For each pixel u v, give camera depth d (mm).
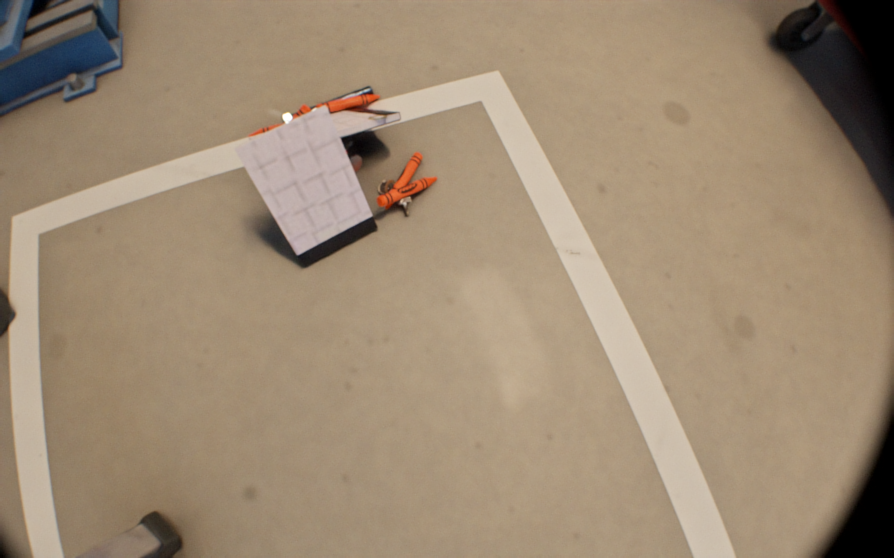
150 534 389
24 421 492
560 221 587
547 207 594
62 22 617
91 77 686
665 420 492
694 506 456
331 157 506
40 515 451
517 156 625
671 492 462
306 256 552
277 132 466
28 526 445
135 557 358
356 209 553
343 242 567
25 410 497
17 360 520
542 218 588
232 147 635
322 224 543
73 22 615
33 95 677
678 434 485
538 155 625
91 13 620
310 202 522
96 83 691
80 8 630
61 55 648
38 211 602
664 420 492
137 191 610
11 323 539
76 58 665
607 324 535
